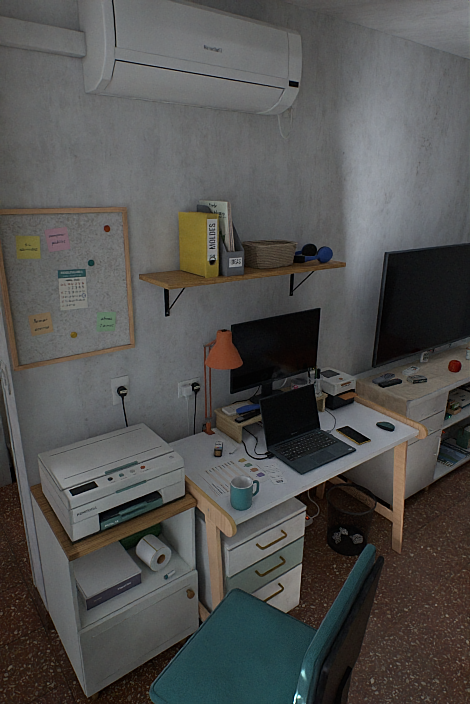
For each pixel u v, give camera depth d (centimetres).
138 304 192.2
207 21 157.7
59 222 164.5
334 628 109.8
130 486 161.3
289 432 215.2
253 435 221.0
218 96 174.1
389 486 279.2
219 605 166.8
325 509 287.2
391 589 231.1
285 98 187.8
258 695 136.2
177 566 190.2
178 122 181.5
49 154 157.7
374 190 258.9
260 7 189.0
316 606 221.1
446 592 229.9
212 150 193.4
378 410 246.7
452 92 276.5
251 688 138.6
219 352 175.1
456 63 271.5
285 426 214.0
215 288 212.9
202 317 213.0
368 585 122.6
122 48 143.7
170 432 219.8
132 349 196.1
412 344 286.4
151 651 184.5
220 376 228.8
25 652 197.3
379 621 214.0
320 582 234.5
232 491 169.4
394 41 237.8
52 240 164.6
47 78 151.4
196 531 192.5
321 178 233.3
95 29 143.7
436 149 282.0
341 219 249.6
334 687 116.4
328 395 246.5
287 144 215.3
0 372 183.9
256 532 180.7
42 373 176.2
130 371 198.3
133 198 179.0
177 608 186.7
